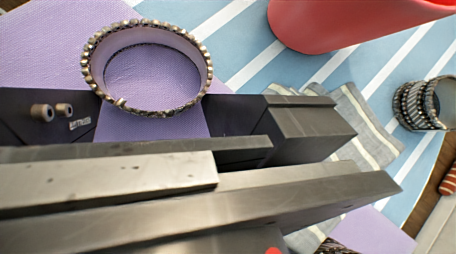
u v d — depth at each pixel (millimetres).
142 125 145
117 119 141
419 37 237
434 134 238
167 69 152
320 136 58
